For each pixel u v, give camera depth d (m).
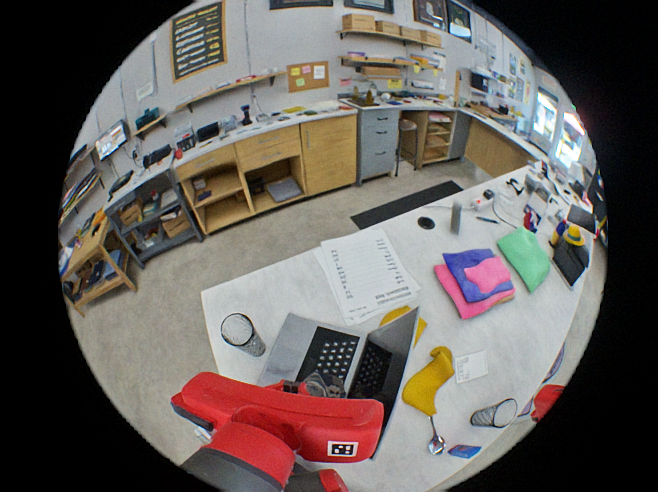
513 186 0.998
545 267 0.564
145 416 0.761
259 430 0.107
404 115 2.529
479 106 2.677
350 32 1.488
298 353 0.526
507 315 0.542
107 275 1.366
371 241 0.777
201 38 1.003
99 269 1.362
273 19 1.178
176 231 1.922
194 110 1.531
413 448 0.325
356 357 0.515
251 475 0.057
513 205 0.907
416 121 2.393
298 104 2.006
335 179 2.270
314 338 0.554
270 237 2.057
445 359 0.460
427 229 0.806
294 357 0.518
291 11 1.163
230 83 1.530
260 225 2.166
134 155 1.363
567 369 0.750
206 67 1.275
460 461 0.248
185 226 1.967
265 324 0.592
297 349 0.533
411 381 0.462
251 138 1.609
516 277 0.631
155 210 1.633
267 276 0.700
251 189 2.240
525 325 0.499
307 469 0.277
